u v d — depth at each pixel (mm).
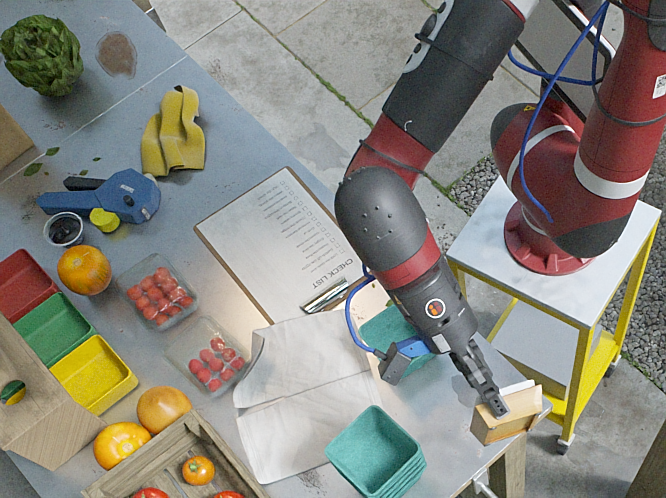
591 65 1042
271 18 2755
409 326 1381
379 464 1219
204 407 1345
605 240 1156
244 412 1341
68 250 1359
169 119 1491
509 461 1540
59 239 1421
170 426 1239
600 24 879
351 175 837
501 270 1529
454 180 2528
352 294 924
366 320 1390
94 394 1354
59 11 1629
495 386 961
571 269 1515
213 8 2775
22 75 1472
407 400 1341
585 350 1589
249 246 1438
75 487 1305
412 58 908
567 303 1504
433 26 889
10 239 1459
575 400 1851
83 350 1347
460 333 930
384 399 1343
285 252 1432
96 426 1309
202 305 1407
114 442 1245
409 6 2759
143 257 1440
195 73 1570
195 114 1505
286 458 1310
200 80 1565
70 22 1619
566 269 1516
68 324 1398
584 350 1592
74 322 1399
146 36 1603
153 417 1269
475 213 1571
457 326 925
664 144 2555
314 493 1293
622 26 2710
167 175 1496
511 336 1994
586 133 1014
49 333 1393
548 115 1181
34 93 1564
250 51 2711
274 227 1449
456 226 2474
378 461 1220
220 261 1431
